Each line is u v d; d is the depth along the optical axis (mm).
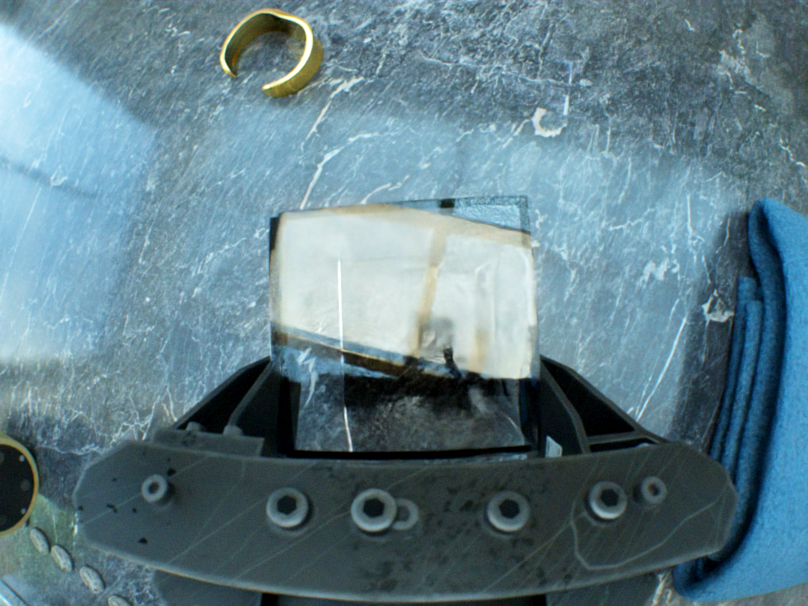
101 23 228
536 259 183
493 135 189
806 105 171
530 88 189
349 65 199
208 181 201
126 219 206
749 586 118
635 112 183
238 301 194
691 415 169
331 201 194
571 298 180
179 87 210
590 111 186
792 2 176
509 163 187
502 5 195
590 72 187
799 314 123
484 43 194
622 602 58
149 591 188
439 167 190
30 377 207
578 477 52
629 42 186
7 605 182
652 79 184
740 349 161
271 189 197
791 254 132
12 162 226
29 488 190
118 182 209
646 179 180
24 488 184
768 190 172
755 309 152
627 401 174
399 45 198
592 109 186
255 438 62
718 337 171
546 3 193
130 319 200
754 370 149
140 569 189
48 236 213
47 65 233
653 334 175
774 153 173
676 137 180
